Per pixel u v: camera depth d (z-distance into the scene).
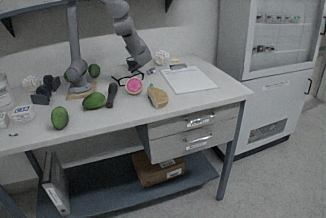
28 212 1.358
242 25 1.164
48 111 0.885
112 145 1.626
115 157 1.621
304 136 1.986
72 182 1.408
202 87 1.012
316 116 2.273
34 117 0.848
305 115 2.301
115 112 0.860
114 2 0.758
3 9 0.911
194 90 0.988
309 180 1.519
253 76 1.324
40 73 1.168
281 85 1.473
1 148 0.677
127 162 1.574
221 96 0.942
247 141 1.660
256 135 1.837
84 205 1.252
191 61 1.328
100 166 1.542
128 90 0.961
